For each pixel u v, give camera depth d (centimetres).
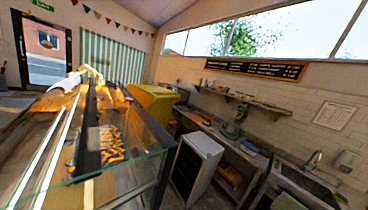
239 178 165.8
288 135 146.5
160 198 47.9
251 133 180.3
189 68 299.9
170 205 128.9
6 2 234.7
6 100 232.8
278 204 101.3
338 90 118.1
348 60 112.4
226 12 221.0
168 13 352.9
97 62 371.0
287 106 147.9
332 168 119.2
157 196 45.4
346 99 113.8
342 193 114.6
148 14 377.3
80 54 336.9
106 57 382.3
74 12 300.4
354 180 109.2
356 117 109.2
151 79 494.7
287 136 147.2
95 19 331.9
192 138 140.3
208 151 122.2
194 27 297.3
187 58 309.0
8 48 255.9
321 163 125.0
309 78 134.1
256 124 175.1
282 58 157.3
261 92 171.1
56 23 287.5
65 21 296.0
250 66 183.4
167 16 369.1
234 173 164.3
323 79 126.0
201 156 113.3
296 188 97.6
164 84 292.6
